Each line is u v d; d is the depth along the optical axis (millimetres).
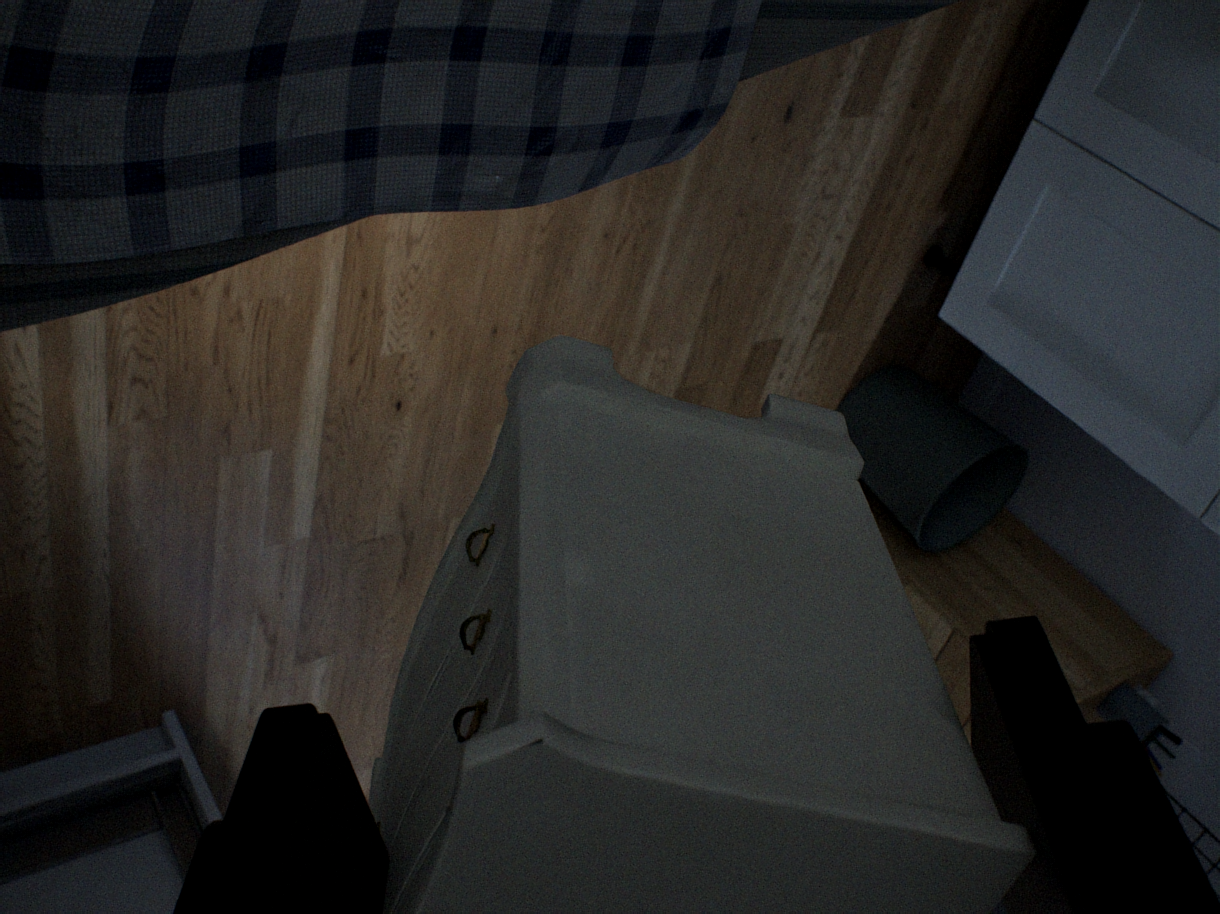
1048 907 114
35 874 1671
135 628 1698
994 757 130
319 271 1479
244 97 330
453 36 353
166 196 336
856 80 1781
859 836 112
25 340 1326
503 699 126
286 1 319
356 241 1481
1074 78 1815
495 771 105
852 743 123
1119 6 1738
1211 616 2226
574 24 373
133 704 1796
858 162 1905
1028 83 2013
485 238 1589
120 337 1388
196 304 1414
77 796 1718
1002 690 125
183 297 1399
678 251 1809
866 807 112
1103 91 1790
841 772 119
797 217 1910
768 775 112
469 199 393
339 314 1538
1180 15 1677
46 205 319
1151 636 2315
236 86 327
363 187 369
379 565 1900
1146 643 2294
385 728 2205
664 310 1879
